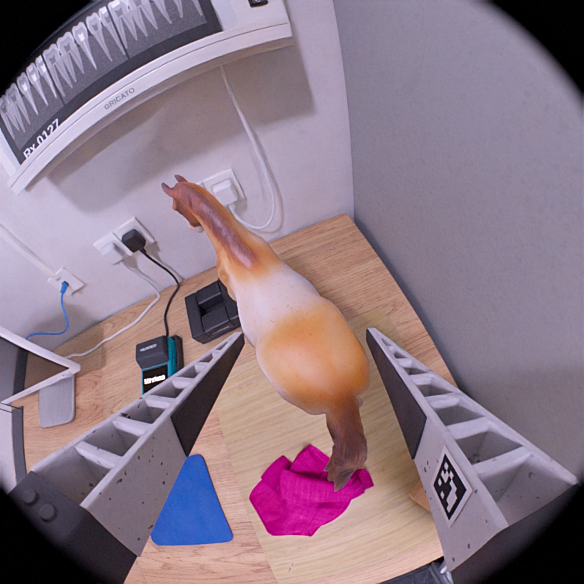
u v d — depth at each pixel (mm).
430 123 204
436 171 237
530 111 91
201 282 541
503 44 72
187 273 559
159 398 66
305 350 107
